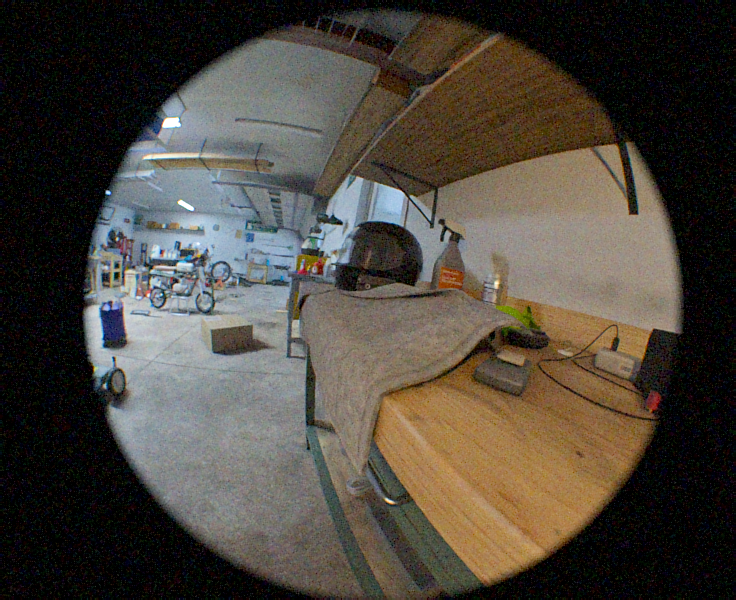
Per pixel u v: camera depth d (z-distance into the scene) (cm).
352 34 62.5
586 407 10.2
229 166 233.6
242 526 37.6
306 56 83.1
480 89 25.1
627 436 5.7
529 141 35.5
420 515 13.0
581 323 32.3
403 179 81.1
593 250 30.6
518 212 49.3
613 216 24.8
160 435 55.7
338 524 41.6
